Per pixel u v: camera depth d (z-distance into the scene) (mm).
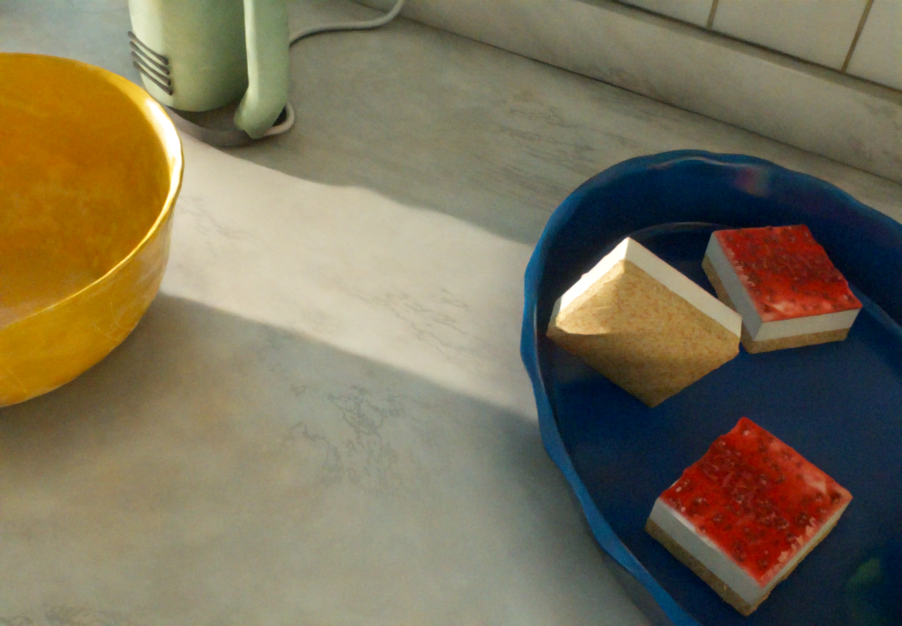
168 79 670
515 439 534
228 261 612
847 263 618
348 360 564
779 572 449
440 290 607
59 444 512
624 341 514
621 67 758
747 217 643
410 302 598
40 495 490
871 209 606
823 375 568
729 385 558
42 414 524
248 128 675
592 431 530
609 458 519
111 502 491
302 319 583
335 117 720
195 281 599
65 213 601
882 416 550
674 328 498
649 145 723
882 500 511
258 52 617
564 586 476
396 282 609
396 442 528
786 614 463
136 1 648
